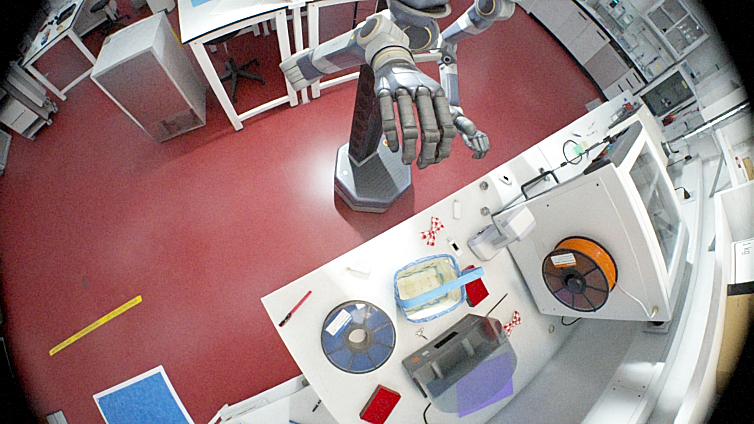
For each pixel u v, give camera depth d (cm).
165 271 132.9
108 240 127.3
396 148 26.6
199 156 158.1
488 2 50.2
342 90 192.9
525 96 237.6
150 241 135.5
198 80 155.6
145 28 86.5
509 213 70.0
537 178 58.0
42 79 101.0
